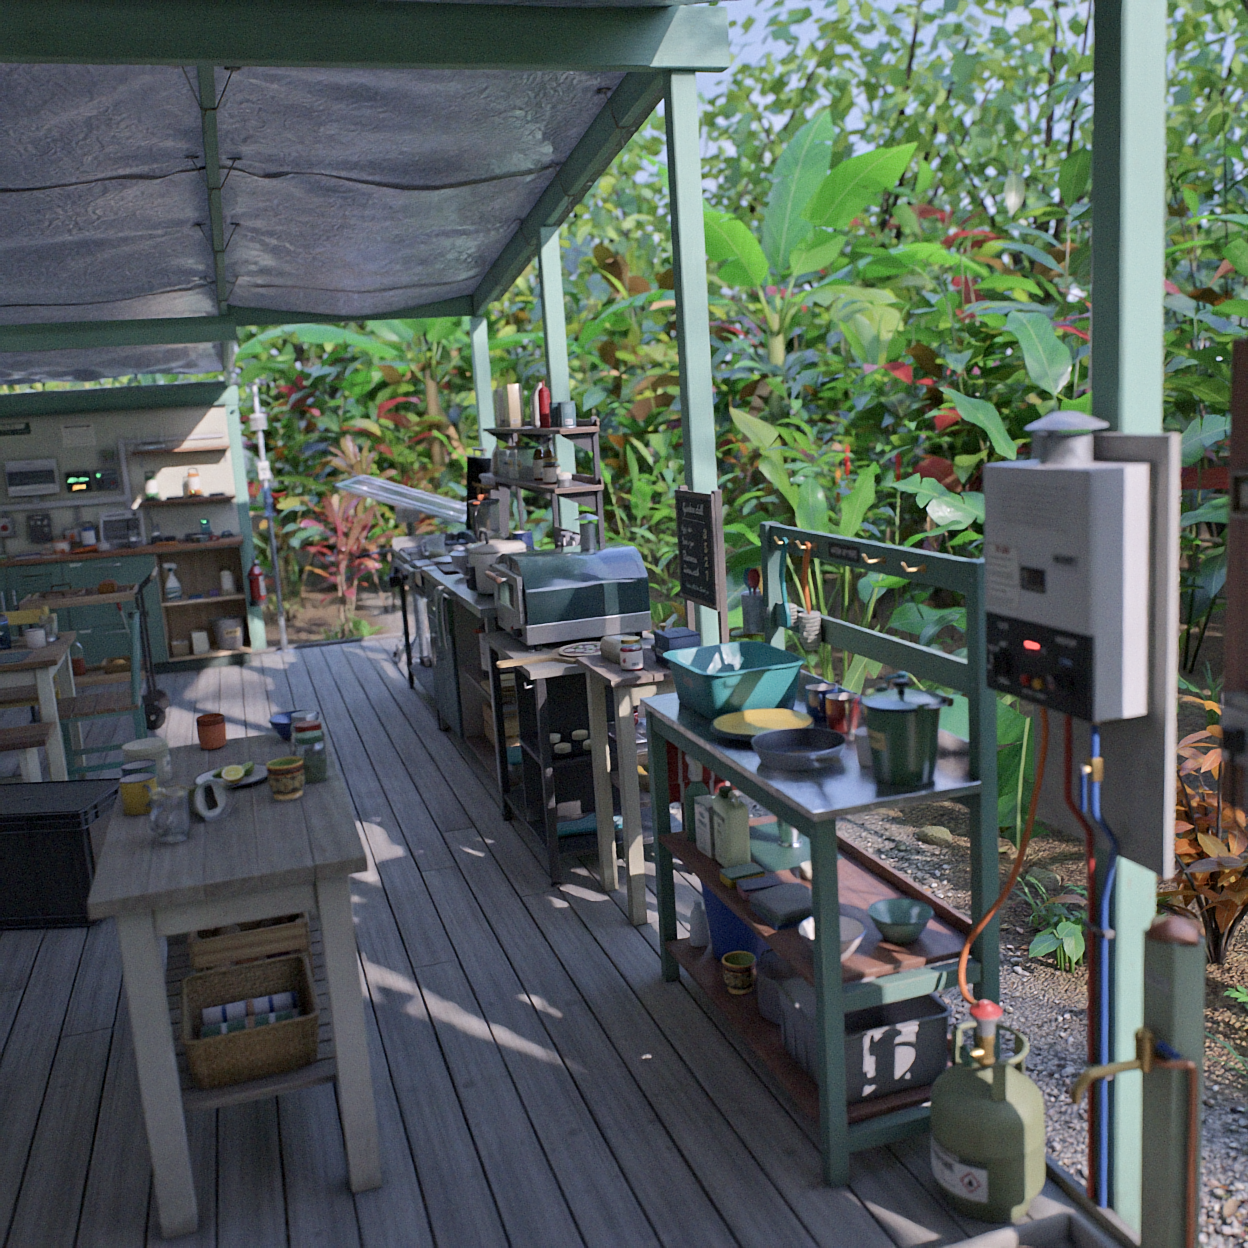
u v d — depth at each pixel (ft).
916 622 22.949
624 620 15.421
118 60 11.686
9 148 14.612
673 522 38.551
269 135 15.303
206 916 8.515
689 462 14.165
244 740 11.883
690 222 13.649
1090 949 8.058
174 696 26.354
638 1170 9.167
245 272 21.364
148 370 28.931
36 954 13.740
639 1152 9.384
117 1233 8.844
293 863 8.505
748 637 27.094
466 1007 11.833
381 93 14.450
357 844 8.797
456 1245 8.477
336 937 8.776
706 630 14.446
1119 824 7.627
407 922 13.893
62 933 14.225
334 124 15.062
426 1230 8.653
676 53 13.219
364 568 35.500
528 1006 11.774
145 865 8.658
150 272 20.449
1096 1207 8.290
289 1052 9.243
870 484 21.611
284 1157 9.622
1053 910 13.375
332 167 16.500
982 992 8.958
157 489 29.035
